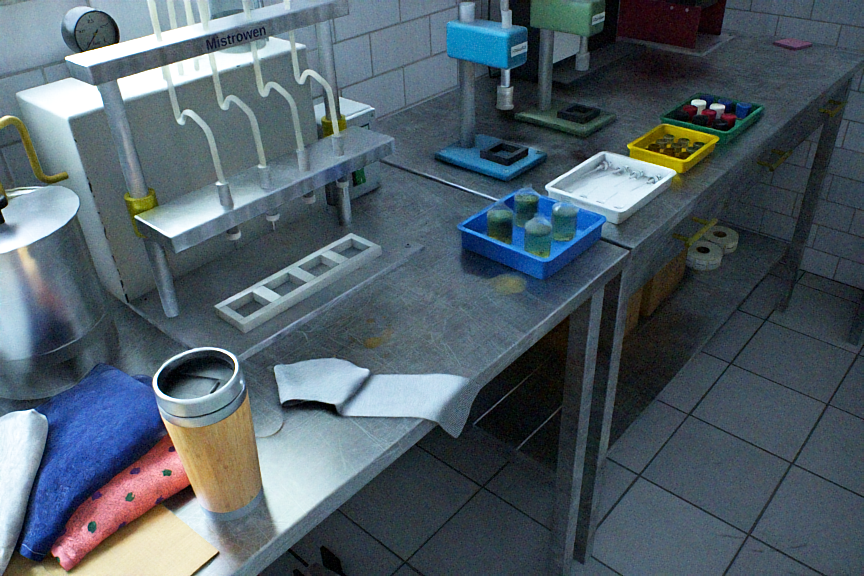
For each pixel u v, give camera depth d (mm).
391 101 1718
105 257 1049
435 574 1700
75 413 793
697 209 1438
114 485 741
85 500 725
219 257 1173
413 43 1706
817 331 2416
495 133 1603
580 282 1096
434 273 1131
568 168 1437
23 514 712
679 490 1881
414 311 1048
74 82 1034
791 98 1731
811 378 2223
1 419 844
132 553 712
